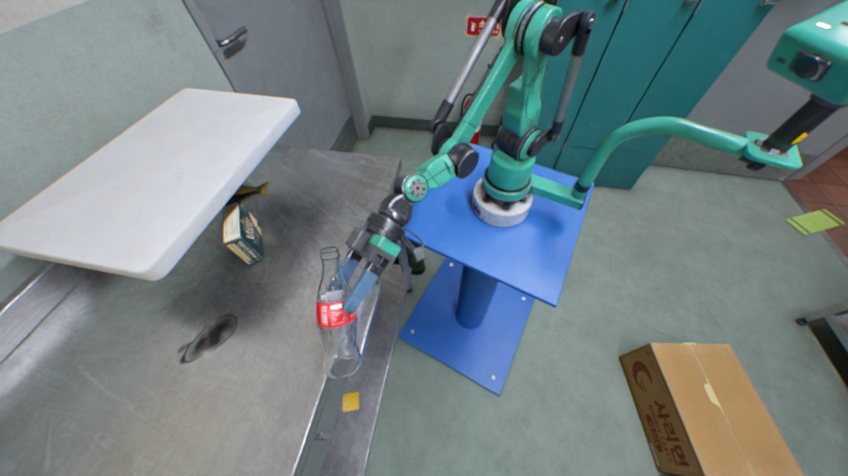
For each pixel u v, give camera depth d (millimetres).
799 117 351
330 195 736
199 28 815
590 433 1128
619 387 1222
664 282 1509
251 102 649
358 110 2051
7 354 509
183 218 450
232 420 451
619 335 1349
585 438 1119
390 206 391
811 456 1082
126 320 547
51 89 550
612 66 1337
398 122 2282
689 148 1886
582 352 1306
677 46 1238
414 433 1132
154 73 720
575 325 1378
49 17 536
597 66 1364
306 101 1506
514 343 1318
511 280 609
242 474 413
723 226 1723
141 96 698
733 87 1567
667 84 1362
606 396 1202
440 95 2054
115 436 440
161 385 481
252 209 710
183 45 781
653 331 1359
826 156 1798
